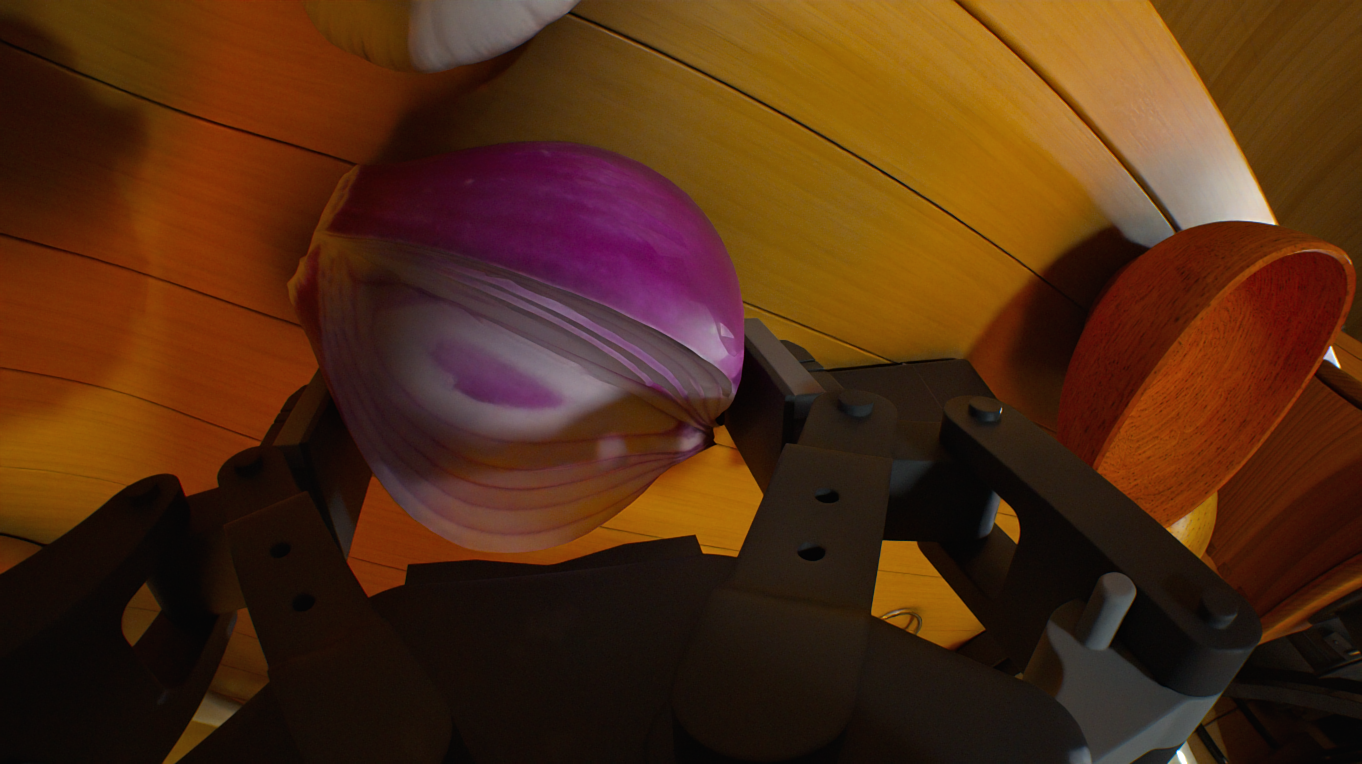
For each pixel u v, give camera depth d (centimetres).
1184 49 105.9
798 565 5.5
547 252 7.8
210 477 15.2
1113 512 6.9
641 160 13.0
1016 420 9.0
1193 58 107.6
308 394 9.6
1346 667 70.2
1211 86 113.2
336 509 9.1
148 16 8.1
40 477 13.5
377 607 5.5
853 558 5.6
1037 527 7.3
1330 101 122.9
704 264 9.2
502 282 8.2
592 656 5.3
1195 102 14.4
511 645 5.3
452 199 8.0
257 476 7.1
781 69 12.3
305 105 10.2
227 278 11.9
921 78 12.9
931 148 14.2
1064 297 18.3
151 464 14.3
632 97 12.1
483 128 11.7
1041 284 17.7
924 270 16.4
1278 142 128.3
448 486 10.1
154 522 5.9
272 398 14.2
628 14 10.9
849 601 5.1
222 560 6.8
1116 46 12.9
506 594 5.9
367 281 8.6
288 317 13.0
